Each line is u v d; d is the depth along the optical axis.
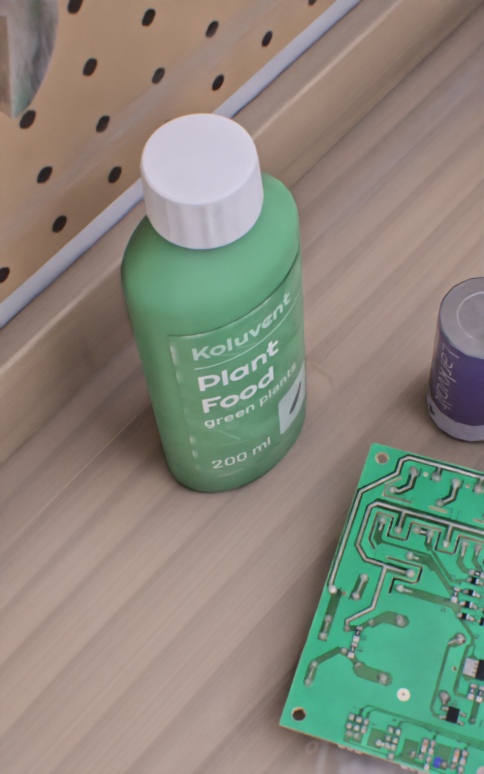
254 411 0.427
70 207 0.408
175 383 0.401
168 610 0.451
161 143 0.347
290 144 0.515
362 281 0.514
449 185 0.535
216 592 0.453
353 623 0.423
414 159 0.543
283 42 0.453
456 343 0.426
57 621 0.451
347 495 0.469
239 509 0.468
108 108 0.394
